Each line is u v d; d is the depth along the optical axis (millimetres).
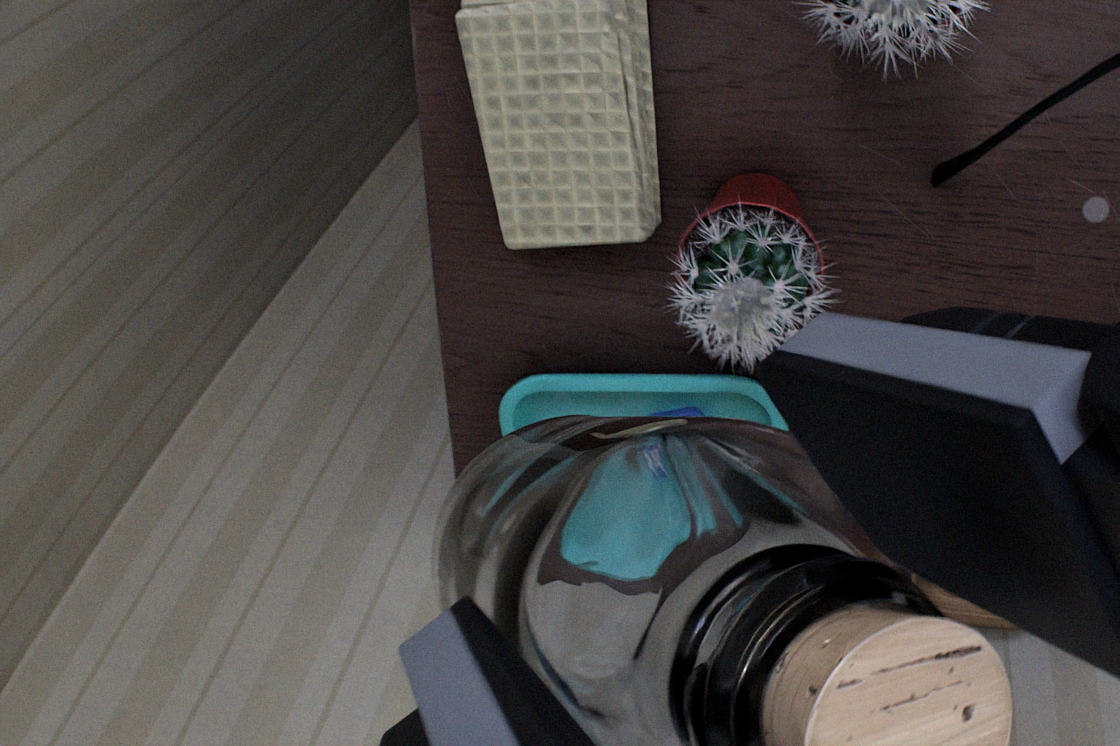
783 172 454
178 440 713
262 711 533
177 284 705
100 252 610
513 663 78
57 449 584
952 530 77
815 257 409
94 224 600
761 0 415
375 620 586
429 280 872
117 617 583
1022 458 59
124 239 635
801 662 71
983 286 465
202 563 619
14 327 535
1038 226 444
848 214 459
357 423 726
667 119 450
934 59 414
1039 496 60
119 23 594
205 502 663
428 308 838
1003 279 461
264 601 596
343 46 930
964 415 62
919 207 451
